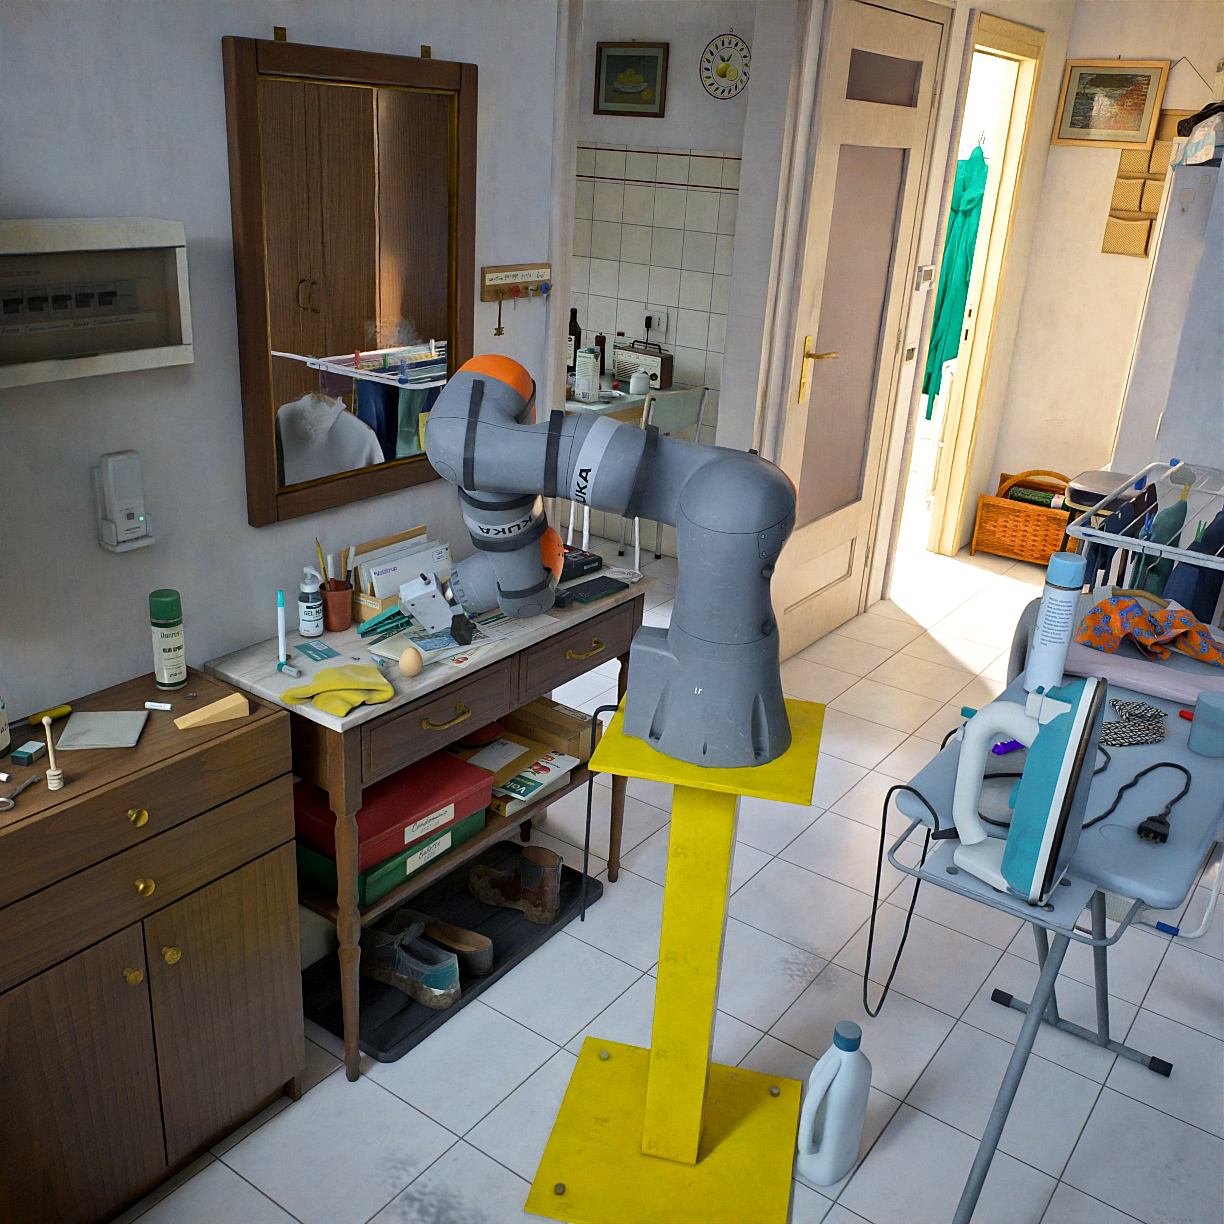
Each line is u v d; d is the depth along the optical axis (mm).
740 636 1756
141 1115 1935
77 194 1763
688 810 1916
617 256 5068
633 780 3474
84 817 1697
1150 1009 2664
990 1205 2143
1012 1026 2586
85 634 1966
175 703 1973
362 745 2079
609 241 5071
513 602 2101
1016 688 2029
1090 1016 2631
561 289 2720
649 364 4938
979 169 6215
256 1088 2145
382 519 2460
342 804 2085
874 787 3516
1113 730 1888
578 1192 2102
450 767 2477
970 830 1526
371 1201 2076
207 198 1940
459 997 2536
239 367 2076
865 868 3120
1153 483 3252
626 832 3214
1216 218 3289
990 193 5024
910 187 4132
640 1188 2117
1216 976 2787
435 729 2186
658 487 1789
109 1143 1895
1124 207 5104
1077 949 2851
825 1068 2089
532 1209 2065
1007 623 4807
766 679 1808
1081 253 5277
